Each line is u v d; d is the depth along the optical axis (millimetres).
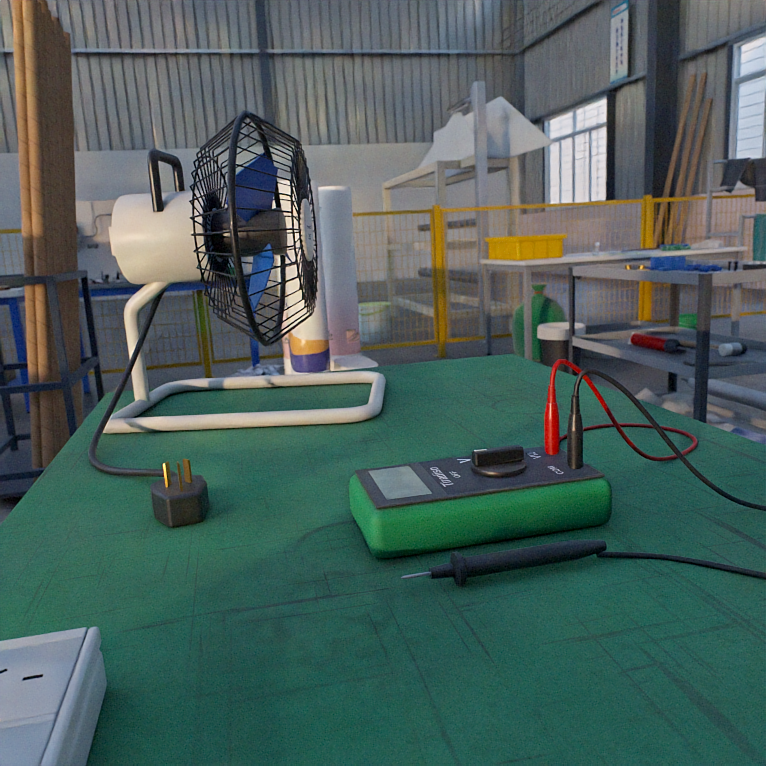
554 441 462
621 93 12761
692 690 274
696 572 366
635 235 12482
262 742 258
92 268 4825
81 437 709
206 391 904
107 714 279
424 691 282
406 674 294
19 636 341
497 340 6397
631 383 4348
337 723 266
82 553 432
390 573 384
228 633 333
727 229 10202
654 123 11003
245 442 657
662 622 322
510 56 15728
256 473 566
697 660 292
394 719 267
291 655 312
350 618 340
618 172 13106
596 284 12070
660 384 4277
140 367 798
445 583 369
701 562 371
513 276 6741
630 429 629
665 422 645
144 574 399
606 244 13453
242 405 812
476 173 6017
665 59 10971
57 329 2673
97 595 377
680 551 390
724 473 507
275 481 544
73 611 362
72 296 3138
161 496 463
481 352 5797
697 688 275
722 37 10149
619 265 3102
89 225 4769
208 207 739
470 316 6727
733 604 333
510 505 407
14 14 2500
